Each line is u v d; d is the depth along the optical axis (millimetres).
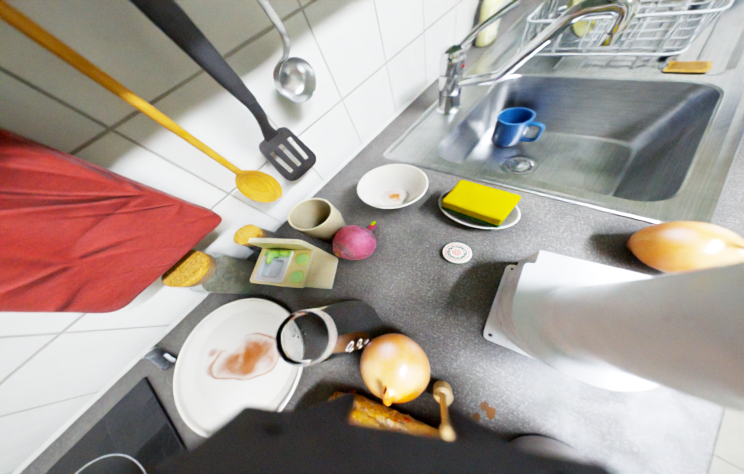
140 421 327
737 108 361
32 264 186
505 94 584
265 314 368
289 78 298
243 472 58
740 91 375
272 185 338
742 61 405
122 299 247
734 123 349
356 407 241
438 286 331
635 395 229
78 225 204
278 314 360
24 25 136
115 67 206
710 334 83
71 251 206
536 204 360
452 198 343
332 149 472
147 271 255
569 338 178
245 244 362
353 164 516
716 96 390
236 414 84
